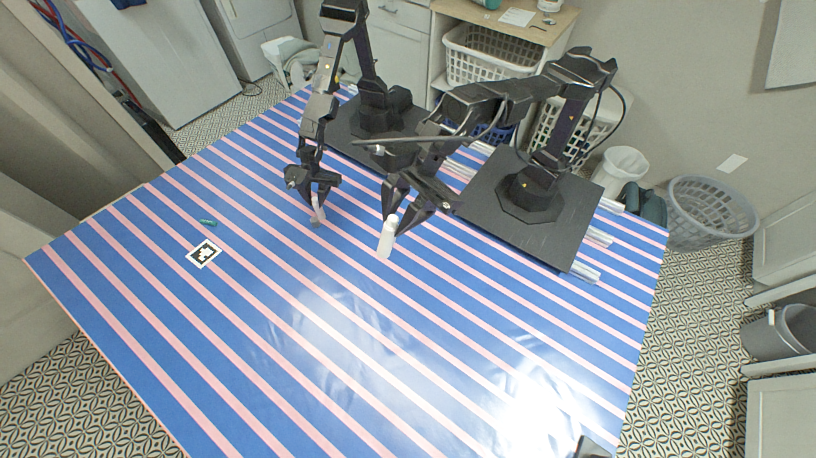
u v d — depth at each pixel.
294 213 0.916
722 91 1.506
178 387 0.648
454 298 0.777
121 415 1.285
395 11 1.796
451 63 1.907
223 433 0.605
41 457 1.200
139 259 0.816
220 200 0.937
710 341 1.526
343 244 0.859
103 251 0.827
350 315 0.746
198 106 2.351
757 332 1.451
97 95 1.219
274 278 0.795
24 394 1.319
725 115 1.563
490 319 0.749
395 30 1.911
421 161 0.388
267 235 0.870
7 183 1.142
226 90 2.480
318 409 0.632
